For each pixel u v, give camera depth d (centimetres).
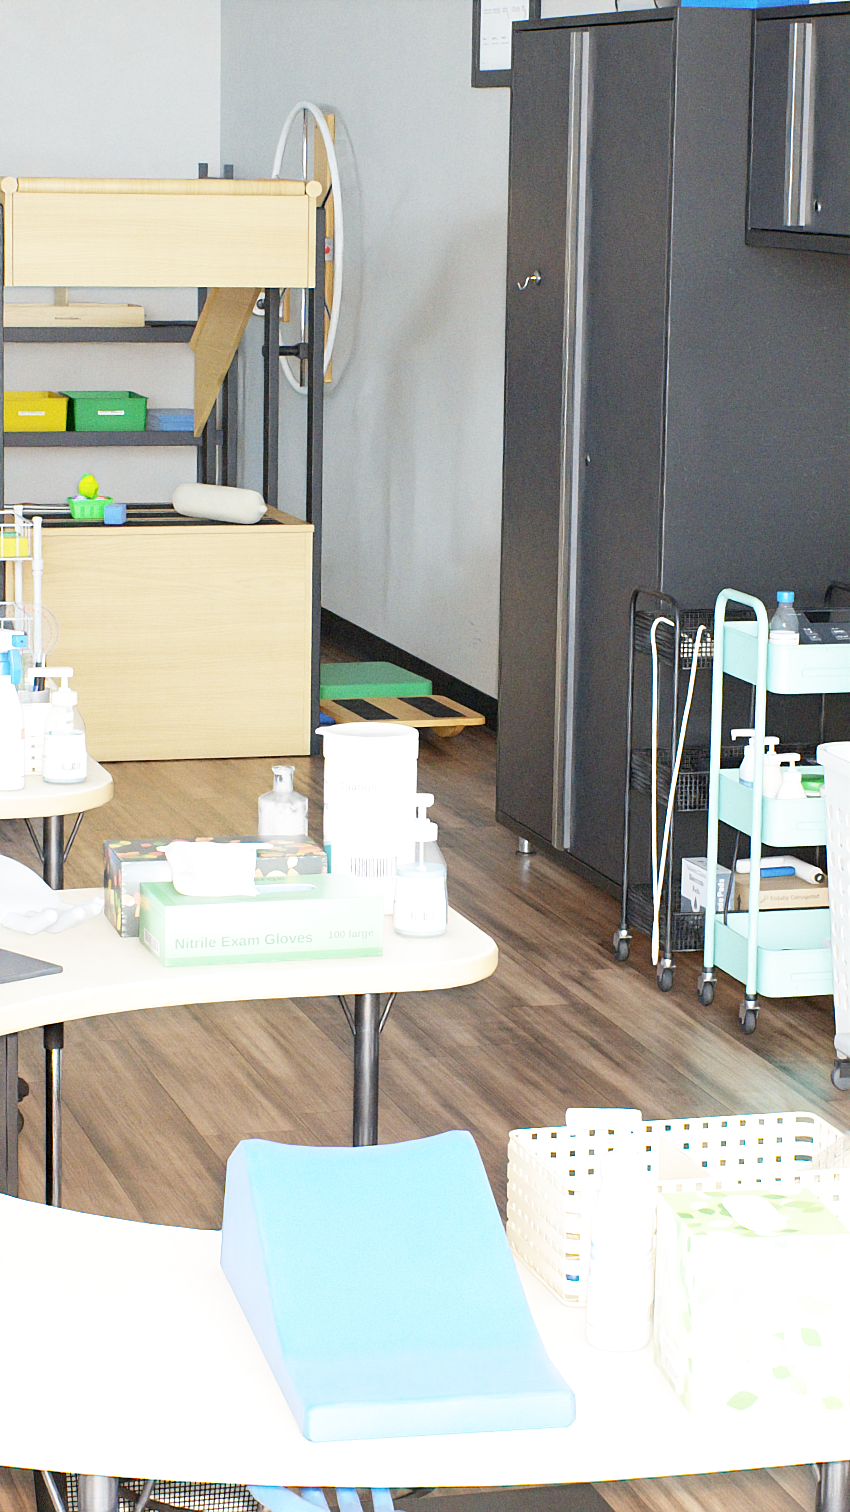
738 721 702.5
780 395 693.3
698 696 699.3
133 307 1229.7
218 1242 280.0
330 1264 254.9
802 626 645.2
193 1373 250.3
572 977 686.7
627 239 705.9
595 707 734.2
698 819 703.7
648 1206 256.8
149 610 907.8
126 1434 238.4
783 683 629.6
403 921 387.2
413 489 1035.5
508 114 935.3
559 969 693.2
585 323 732.7
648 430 697.4
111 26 1249.0
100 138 1254.6
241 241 898.2
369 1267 255.1
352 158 1090.4
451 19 983.2
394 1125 582.0
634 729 711.0
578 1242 264.7
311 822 837.1
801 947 672.9
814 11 647.9
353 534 1103.3
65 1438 238.6
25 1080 605.7
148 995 365.8
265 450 964.1
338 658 1100.1
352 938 377.3
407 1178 264.3
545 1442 238.4
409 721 936.3
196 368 1036.4
